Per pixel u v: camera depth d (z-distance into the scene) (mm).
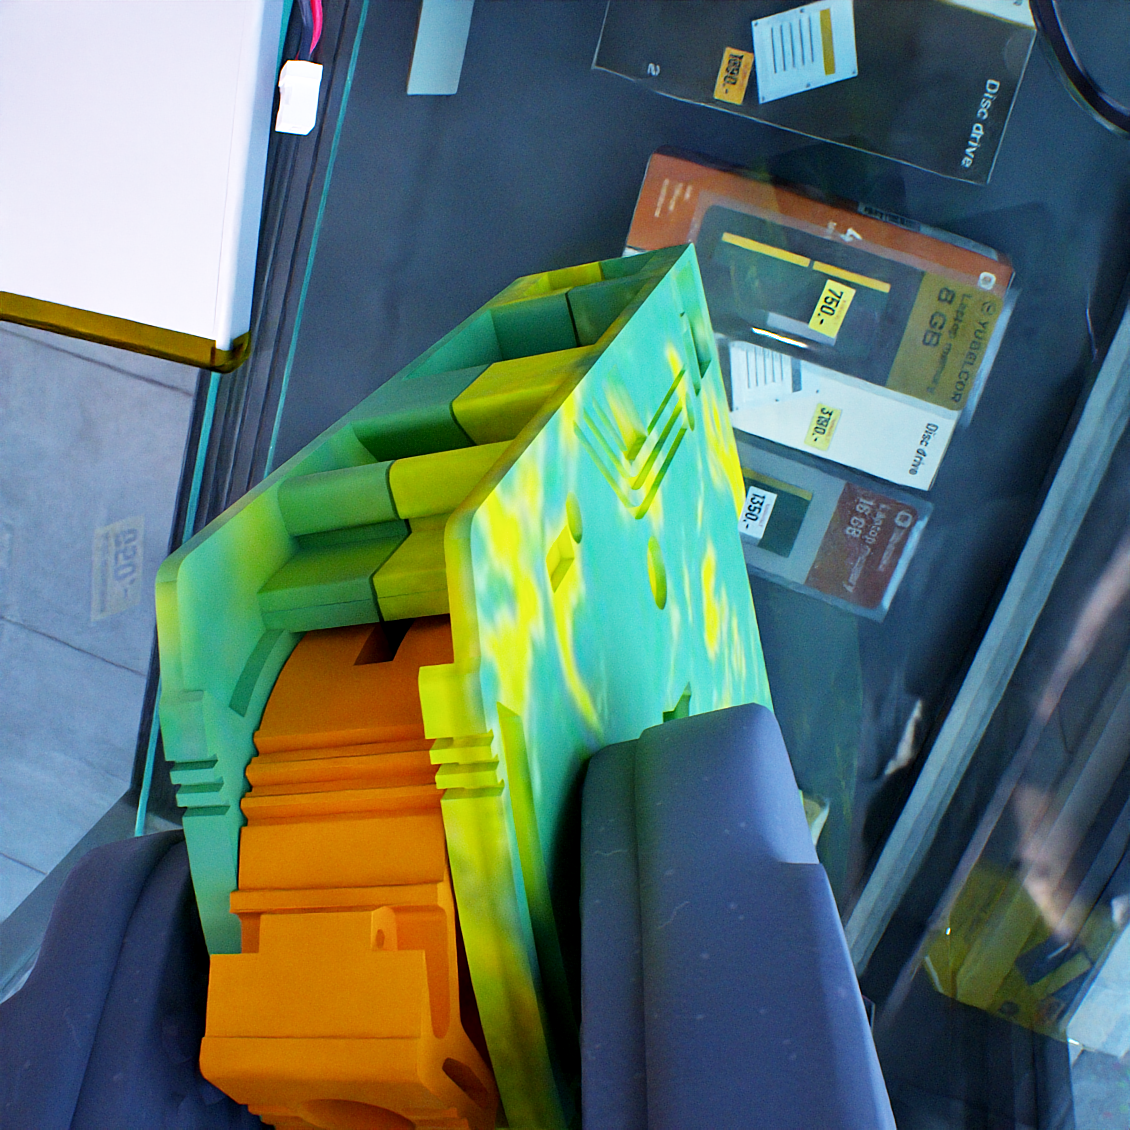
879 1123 57
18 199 159
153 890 85
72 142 154
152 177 153
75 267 160
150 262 156
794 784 86
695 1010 63
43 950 84
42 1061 75
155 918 83
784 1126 57
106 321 161
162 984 79
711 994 64
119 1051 75
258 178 154
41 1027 77
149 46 147
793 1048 60
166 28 146
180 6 144
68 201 157
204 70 146
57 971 81
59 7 148
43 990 80
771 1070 60
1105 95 124
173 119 149
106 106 151
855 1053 59
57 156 155
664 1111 60
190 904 84
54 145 155
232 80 146
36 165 156
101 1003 78
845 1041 60
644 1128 60
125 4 146
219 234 153
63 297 162
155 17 146
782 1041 61
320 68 145
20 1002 80
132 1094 73
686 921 68
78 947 82
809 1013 61
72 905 86
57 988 80
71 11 148
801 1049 60
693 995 64
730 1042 61
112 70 149
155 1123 74
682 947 67
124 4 146
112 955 81
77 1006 78
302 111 145
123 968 80
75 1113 72
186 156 150
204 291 156
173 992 80
